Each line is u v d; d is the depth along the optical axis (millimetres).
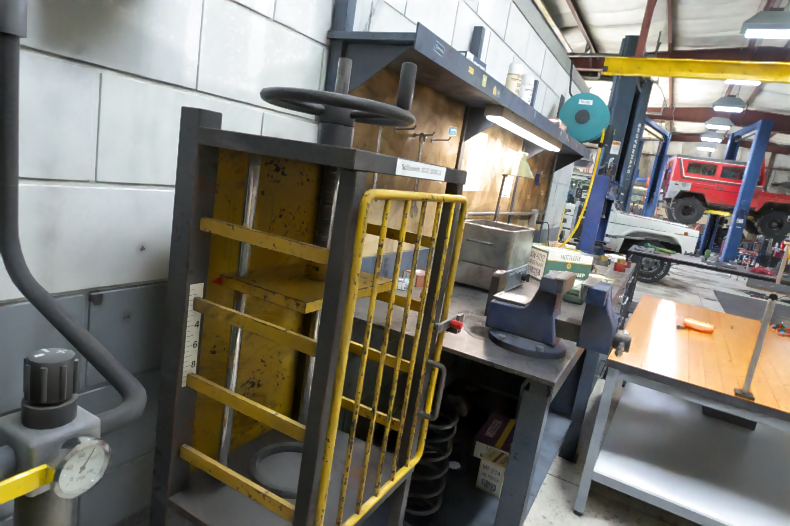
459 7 2002
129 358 1050
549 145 2858
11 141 722
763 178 14980
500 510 1258
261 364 1189
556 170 3930
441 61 1370
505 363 1207
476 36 2146
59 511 520
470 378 2906
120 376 635
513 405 2637
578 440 2581
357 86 1361
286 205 1141
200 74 1047
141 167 979
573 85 4066
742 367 2195
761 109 16819
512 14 2526
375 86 1556
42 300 705
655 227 8873
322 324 779
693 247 8645
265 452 1158
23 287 721
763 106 16442
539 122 2375
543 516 2104
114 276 980
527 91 2397
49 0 783
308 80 1336
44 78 802
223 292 1032
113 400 1038
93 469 509
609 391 2039
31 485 466
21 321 851
